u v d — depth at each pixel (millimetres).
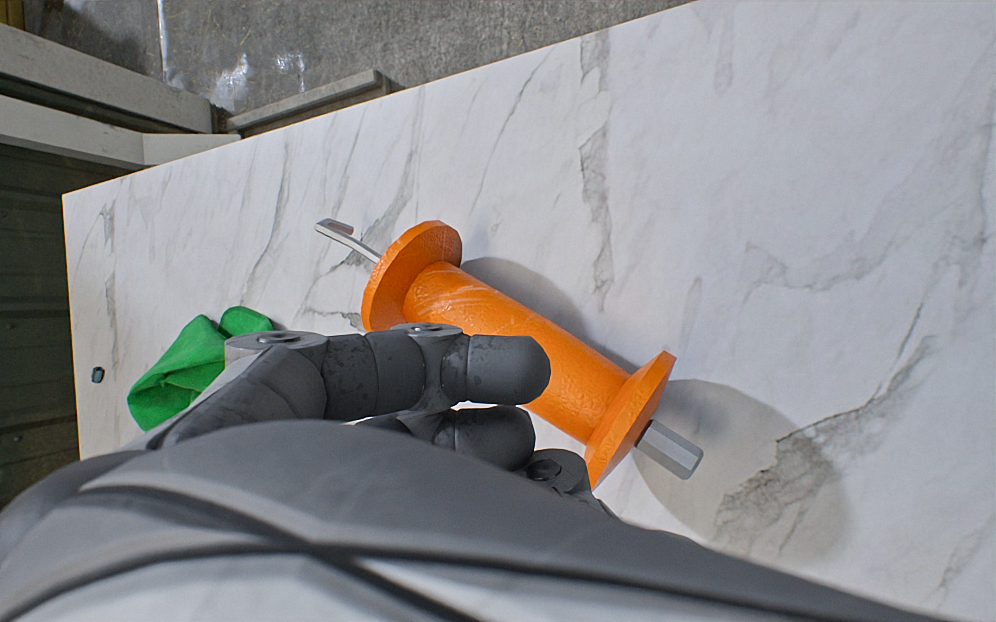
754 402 237
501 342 101
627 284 261
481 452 107
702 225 245
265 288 372
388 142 322
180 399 363
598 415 214
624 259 261
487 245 294
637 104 256
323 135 345
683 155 247
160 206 423
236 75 1454
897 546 215
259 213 373
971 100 201
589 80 266
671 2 950
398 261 242
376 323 255
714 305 243
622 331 262
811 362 227
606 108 263
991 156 199
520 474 109
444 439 108
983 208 201
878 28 213
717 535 245
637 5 976
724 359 242
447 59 1157
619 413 195
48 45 1125
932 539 210
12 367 1045
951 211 205
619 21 991
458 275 254
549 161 277
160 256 424
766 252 233
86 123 1105
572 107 270
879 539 218
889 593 217
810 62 224
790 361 230
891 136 212
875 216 216
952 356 206
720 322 242
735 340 240
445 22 1157
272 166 366
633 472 262
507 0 1091
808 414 228
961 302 204
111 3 1702
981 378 202
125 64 1677
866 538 220
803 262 227
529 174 282
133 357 444
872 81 215
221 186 390
